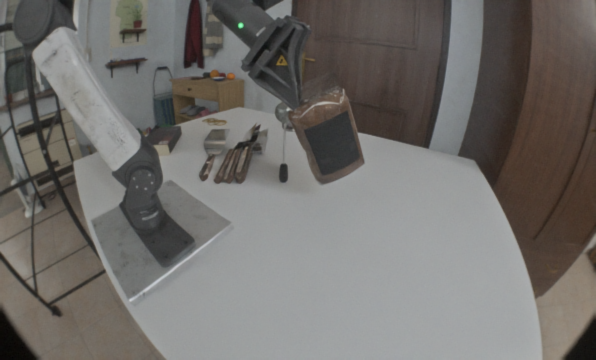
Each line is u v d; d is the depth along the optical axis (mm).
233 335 155
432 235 314
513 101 452
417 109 1055
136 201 219
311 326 177
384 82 1108
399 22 956
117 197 336
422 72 982
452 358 97
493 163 545
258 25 249
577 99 249
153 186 234
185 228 290
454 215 359
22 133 604
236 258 269
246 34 257
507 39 477
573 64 233
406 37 966
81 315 323
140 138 244
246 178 484
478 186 460
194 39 1656
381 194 447
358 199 430
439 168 570
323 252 294
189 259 239
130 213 230
